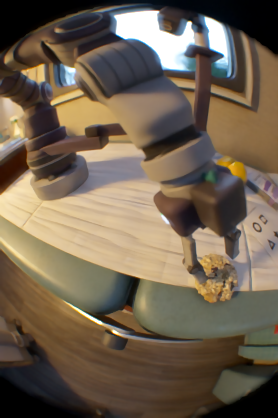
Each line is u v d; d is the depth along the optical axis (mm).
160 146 58
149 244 202
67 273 171
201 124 180
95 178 332
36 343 445
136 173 339
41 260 182
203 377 287
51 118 191
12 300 650
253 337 297
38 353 379
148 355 505
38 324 575
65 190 280
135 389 280
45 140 203
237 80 218
